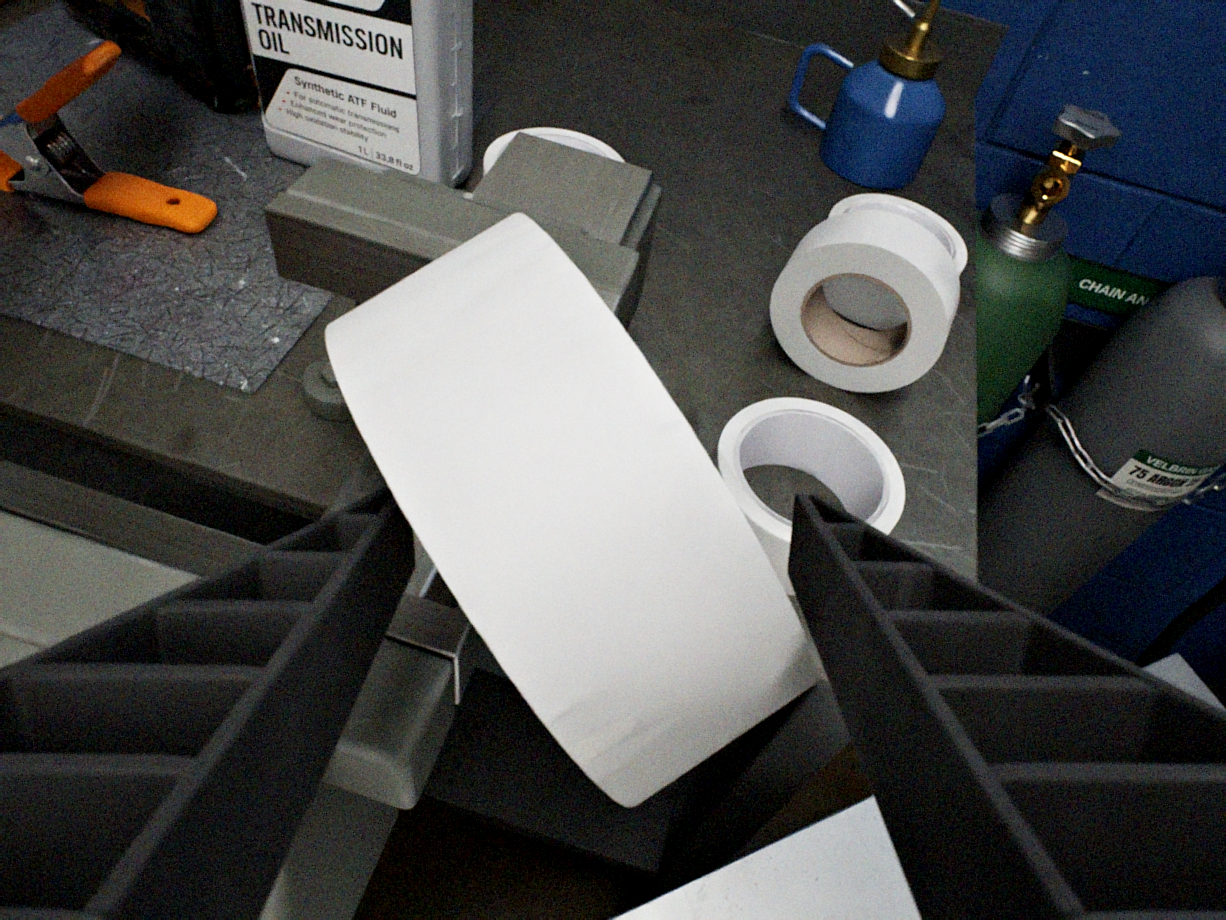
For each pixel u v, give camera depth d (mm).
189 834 64
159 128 592
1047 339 863
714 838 740
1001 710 84
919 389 548
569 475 111
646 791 136
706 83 770
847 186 695
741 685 126
